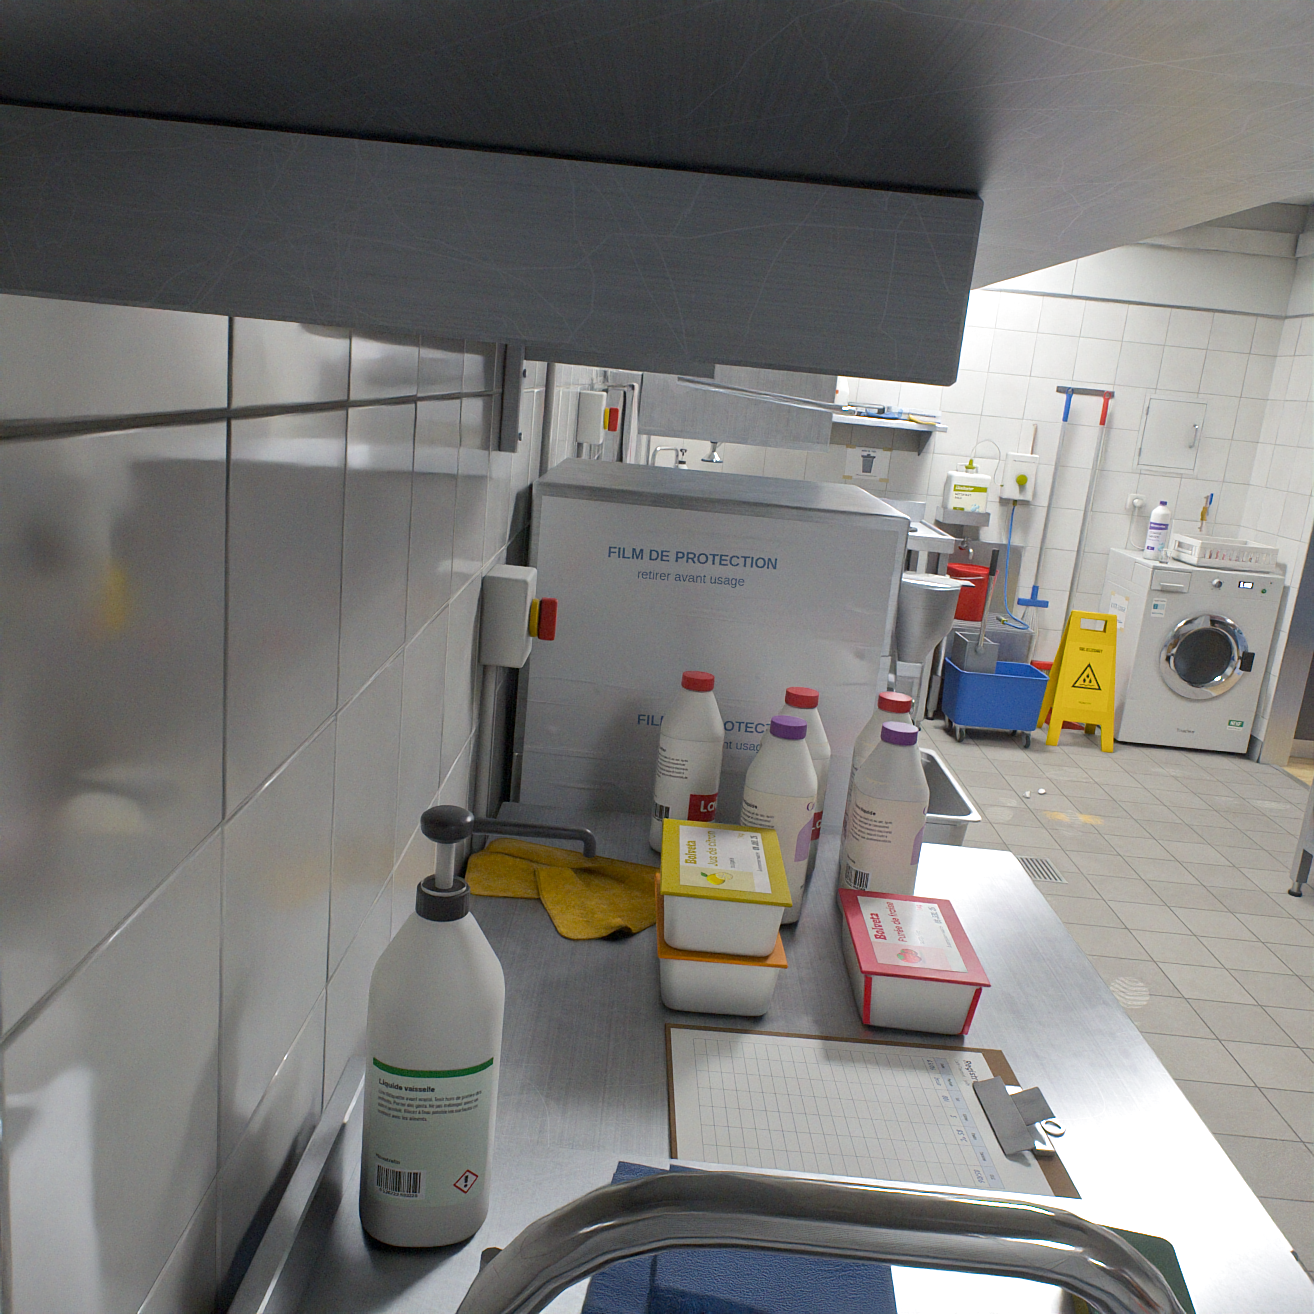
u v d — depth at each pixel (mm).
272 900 684
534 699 1706
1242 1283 795
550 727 1716
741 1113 987
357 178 189
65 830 426
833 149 164
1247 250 5444
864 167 174
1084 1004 1235
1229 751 5452
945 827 1822
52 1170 441
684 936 1119
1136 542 5811
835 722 1703
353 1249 748
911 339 192
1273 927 3600
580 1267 371
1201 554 5293
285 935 718
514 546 1665
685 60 125
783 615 1669
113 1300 511
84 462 413
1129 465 5727
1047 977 1287
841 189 187
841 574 1653
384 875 996
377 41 130
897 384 5665
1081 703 5326
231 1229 668
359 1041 960
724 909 1108
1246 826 4501
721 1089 1018
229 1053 634
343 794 827
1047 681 5181
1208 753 5465
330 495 722
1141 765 5168
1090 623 5910
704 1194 370
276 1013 715
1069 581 5864
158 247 192
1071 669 5329
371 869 942
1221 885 3892
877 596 1659
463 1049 723
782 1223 366
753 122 152
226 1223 658
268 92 163
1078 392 5649
